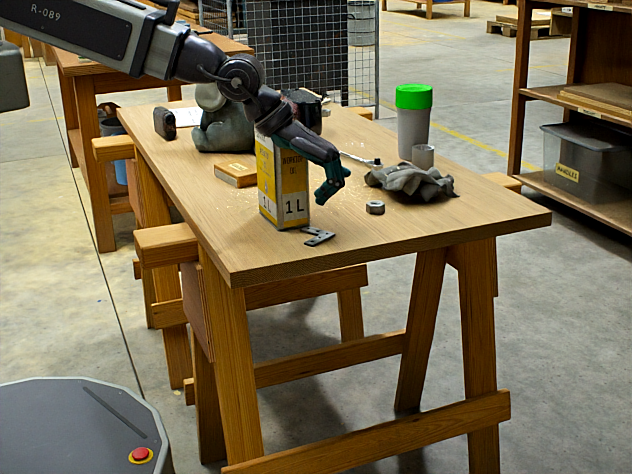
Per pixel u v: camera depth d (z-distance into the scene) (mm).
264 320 2417
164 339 2024
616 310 2415
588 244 2919
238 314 1339
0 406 1571
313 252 1171
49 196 3615
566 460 1742
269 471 1395
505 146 4235
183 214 1396
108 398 1594
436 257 1681
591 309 2427
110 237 2937
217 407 1673
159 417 1532
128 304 2540
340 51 4728
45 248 3011
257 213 1337
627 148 2890
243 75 1088
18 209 3453
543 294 2535
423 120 1563
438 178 1414
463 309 1535
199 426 1685
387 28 9316
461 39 8290
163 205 1962
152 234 1330
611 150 2864
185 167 1608
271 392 2039
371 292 2583
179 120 1991
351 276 2183
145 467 1384
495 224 1272
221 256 1165
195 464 1766
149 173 1934
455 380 2070
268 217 1293
